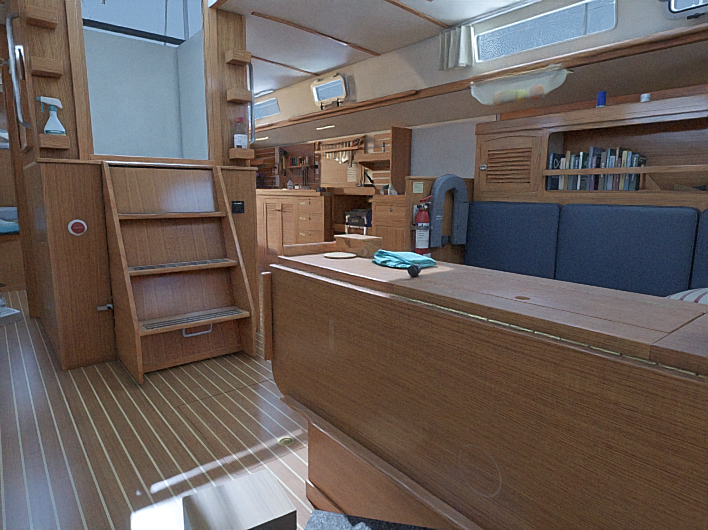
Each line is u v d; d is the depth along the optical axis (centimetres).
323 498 126.7
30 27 207.5
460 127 350.2
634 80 238.6
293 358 117.9
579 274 240.6
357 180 451.4
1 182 499.4
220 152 270.8
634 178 225.0
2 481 140.4
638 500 54.9
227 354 250.6
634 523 55.6
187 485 139.3
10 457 153.0
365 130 426.7
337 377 102.9
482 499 73.7
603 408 57.1
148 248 231.3
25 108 222.9
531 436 65.5
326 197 417.9
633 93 254.7
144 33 324.7
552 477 63.5
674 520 52.1
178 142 361.2
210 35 257.9
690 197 205.8
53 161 210.9
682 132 222.9
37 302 318.4
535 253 258.9
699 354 50.8
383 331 88.8
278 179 575.6
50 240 215.3
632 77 235.6
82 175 220.0
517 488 68.2
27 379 215.5
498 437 70.0
